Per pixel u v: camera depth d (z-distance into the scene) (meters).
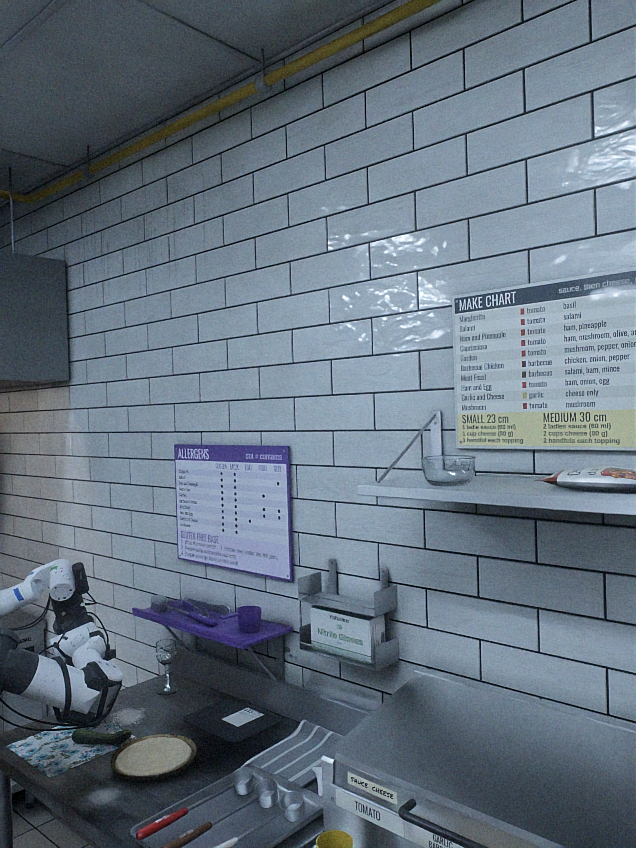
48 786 1.719
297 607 2.078
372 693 1.893
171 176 2.438
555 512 1.526
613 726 1.401
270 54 2.038
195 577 2.414
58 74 2.118
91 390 2.849
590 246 1.458
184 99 2.312
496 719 1.477
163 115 2.426
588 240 1.460
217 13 1.824
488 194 1.613
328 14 1.843
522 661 1.590
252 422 2.189
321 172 1.961
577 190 1.474
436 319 1.719
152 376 2.553
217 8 1.801
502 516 1.616
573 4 1.467
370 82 1.836
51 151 2.720
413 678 1.721
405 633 1.811
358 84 1.863
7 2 1.748
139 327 2.600
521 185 1.557
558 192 1.501
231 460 2.240
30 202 2.972
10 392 3.365
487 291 1.606
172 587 2.507
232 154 2.216
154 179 2.507
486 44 1.605
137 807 1.614
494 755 1.364
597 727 1.400
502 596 1.619
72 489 2.982
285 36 1.944
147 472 2.593
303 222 2.018
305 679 2.064
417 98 1.737
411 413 1.778
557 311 1.494
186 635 2.459
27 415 3.249
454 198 1.675
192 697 2.238
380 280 1.832
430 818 1.286
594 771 1.277
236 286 2.222
